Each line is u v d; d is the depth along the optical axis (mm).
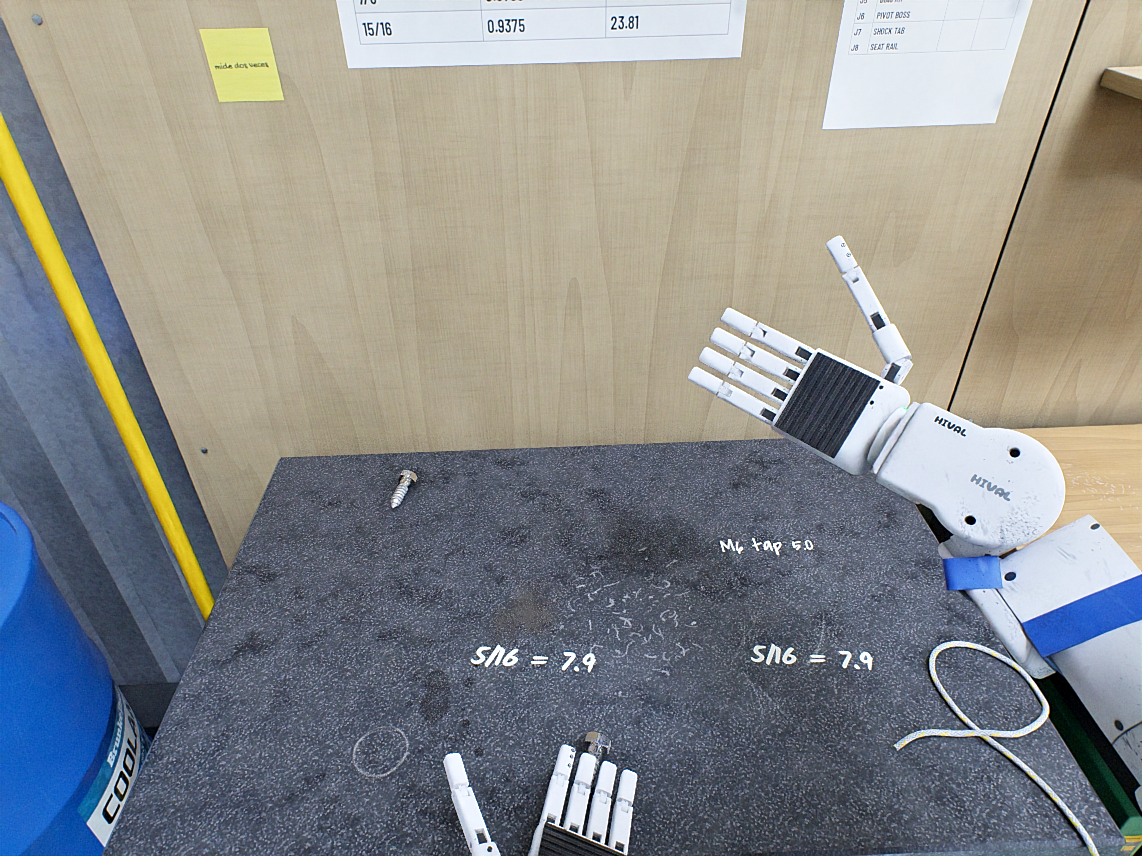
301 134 922
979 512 517
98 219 974
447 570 945
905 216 1012
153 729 1644
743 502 1038
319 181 956
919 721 765
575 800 644
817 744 746
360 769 734
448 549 975
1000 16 876
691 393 1165
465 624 875
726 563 946
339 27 857
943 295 1083
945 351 1138
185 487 1447
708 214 1000
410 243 1008
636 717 774
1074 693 1014
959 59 901
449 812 698
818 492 1052
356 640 860
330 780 726
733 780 718
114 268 1013
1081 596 495
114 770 1178
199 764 742
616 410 1179
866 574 927
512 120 921
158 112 902
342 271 1027
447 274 1035
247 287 1036
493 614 887
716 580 923
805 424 629
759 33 876
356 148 934
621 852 605
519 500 1051
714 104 920
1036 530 499
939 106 931
